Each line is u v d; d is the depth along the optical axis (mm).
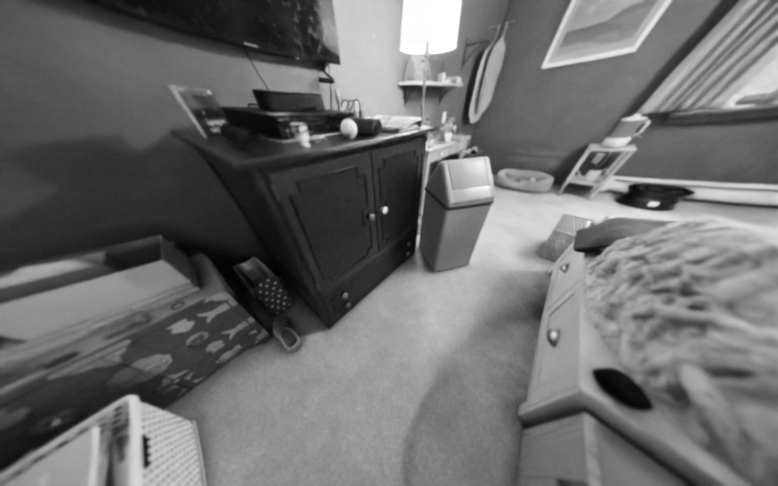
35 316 631
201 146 601
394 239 1326
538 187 2704
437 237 1336
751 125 2128
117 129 810
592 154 2676
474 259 1662
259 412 881
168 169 918
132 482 563
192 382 900
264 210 676
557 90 2603
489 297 1346
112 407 684
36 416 648
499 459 778
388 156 926
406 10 1060
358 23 1277
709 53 2001
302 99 819
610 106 2437
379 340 1106
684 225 674
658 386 533
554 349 830
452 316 1227
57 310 645
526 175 3053
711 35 1959
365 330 1153
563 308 945
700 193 2363
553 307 1053
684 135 2291
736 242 555
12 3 674
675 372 513
